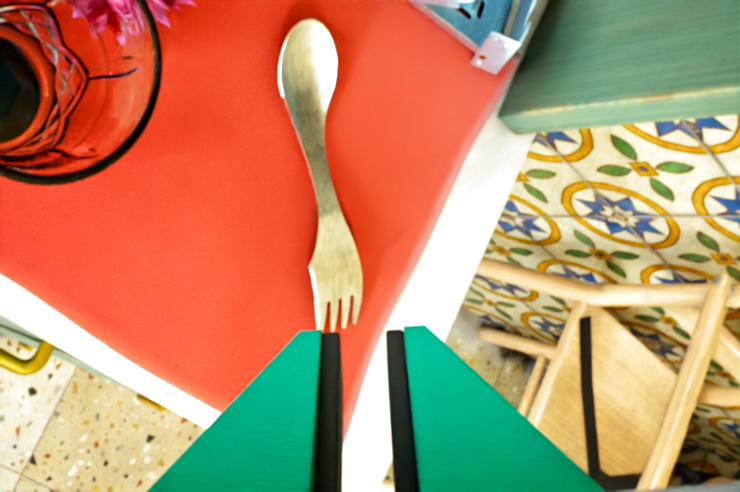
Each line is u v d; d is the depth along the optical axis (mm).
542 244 1336
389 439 546
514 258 1438
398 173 543
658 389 1269
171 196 457
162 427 1418
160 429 1416
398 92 542
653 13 528
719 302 972
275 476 74
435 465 74
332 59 501
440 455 76
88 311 432
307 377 90
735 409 1621
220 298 475
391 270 542
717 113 474
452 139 568
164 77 453
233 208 478
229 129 476
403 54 544
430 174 558
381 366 540
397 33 540
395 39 540
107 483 1363
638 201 1082
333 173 516
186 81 460
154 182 451
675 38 502
